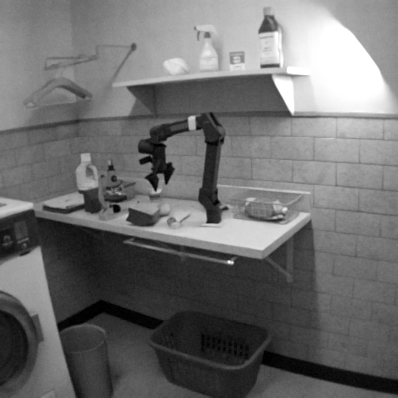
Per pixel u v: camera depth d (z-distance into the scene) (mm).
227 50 1850
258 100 1831
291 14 1638
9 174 2147
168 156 2185
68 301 2580
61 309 2533
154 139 1705
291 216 1759
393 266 1657
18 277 1440
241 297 2146
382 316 1732
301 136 1758
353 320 1819
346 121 1630
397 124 1514
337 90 1622
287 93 1681
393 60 1458
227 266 2147
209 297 2267
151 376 2126
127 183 2222
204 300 2293
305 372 2030
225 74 1623
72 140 2501
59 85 2108
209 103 1974
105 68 2291
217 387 2006
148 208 1799
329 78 1627
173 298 2424
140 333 2566
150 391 2000
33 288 1501
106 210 1911
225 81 1897
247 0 1728
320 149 1724
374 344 1782
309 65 1659
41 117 2291
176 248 2311
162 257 2389
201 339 2262
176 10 1941
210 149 1626
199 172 2100
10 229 1388
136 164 2325
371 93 1546
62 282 2529
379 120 1552
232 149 1963
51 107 2342
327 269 1837
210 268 2212
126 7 2104
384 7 1412
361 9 1468
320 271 1859
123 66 2213
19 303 1415
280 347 2085
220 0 1799
